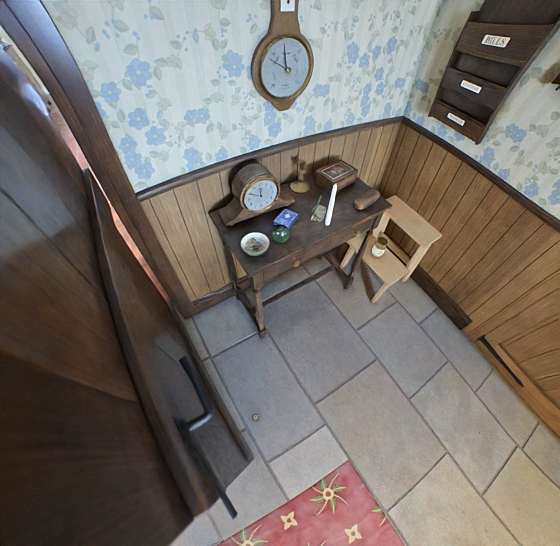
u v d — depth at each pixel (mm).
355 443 1208
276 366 1441
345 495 1062
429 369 1418
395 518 992
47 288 231
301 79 819
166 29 535
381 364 1449
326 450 1192
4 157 242
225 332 1552
